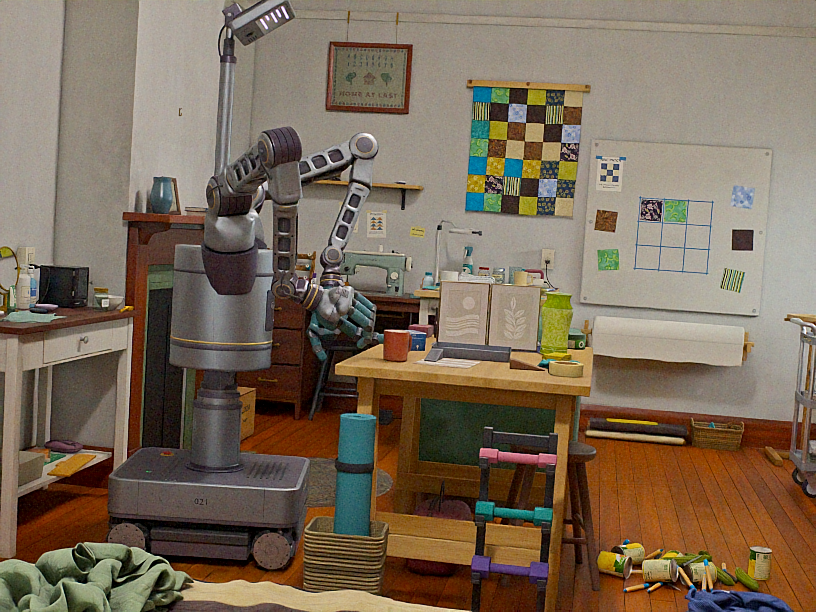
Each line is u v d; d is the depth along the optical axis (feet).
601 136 21.953
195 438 12.625
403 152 22.642
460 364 11.465
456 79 22.378
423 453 15.185
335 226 13.297
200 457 12.575
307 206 23.045
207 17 17.316
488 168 22.267
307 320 21.553
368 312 11.414
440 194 22.561
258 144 10.538
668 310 21.917
